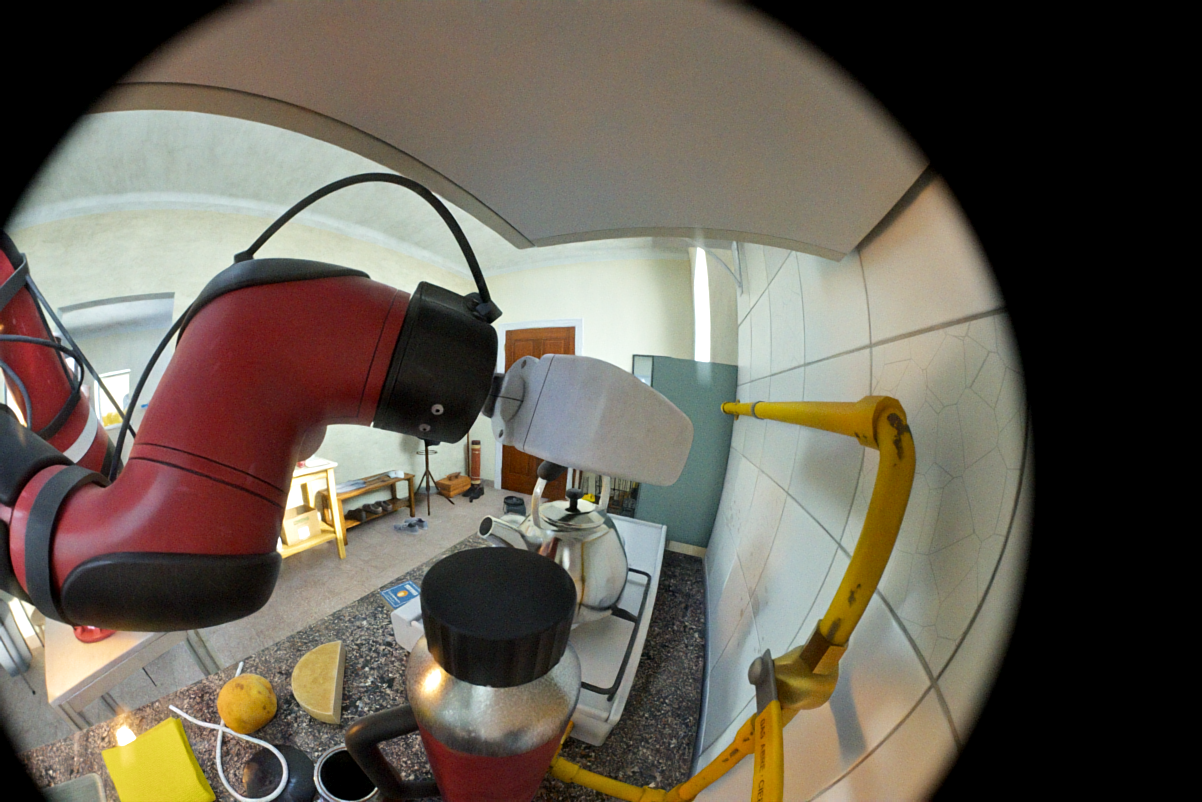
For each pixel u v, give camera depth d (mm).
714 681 295
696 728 249
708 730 229
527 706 102
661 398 121
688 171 85
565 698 110
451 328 141
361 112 61
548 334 3179
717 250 638
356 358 123
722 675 277
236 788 139
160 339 2752
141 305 1873
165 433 69
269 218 1405
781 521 249
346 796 174
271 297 98
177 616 66
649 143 74
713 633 393
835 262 96
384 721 122
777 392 294
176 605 65
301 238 1703
